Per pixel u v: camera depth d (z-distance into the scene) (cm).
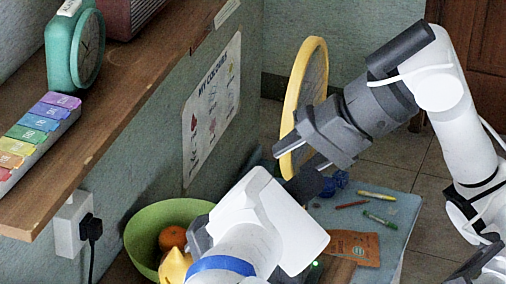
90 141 153.8
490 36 383.6
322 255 225.9
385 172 382.5
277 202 129.9
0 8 160.2
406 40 154.3
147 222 225.1
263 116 407.9
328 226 284.6
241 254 114.9
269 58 407.9
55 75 158.4
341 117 160.5
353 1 384.3
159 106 229.3
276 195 130.2
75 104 156.0
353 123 161.4
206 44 248.9
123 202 221.8
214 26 244.4
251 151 303.3
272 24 400.0
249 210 123.3
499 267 129.4
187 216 228.0
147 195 233.9
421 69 152.9
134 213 228.9
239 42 271.3
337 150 164.6
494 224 167.0
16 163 144.6
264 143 394.2
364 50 392.7
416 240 354.0
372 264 272.0
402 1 378.1
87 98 162.4
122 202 221.3
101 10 173.4
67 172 148.0
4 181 141.7
